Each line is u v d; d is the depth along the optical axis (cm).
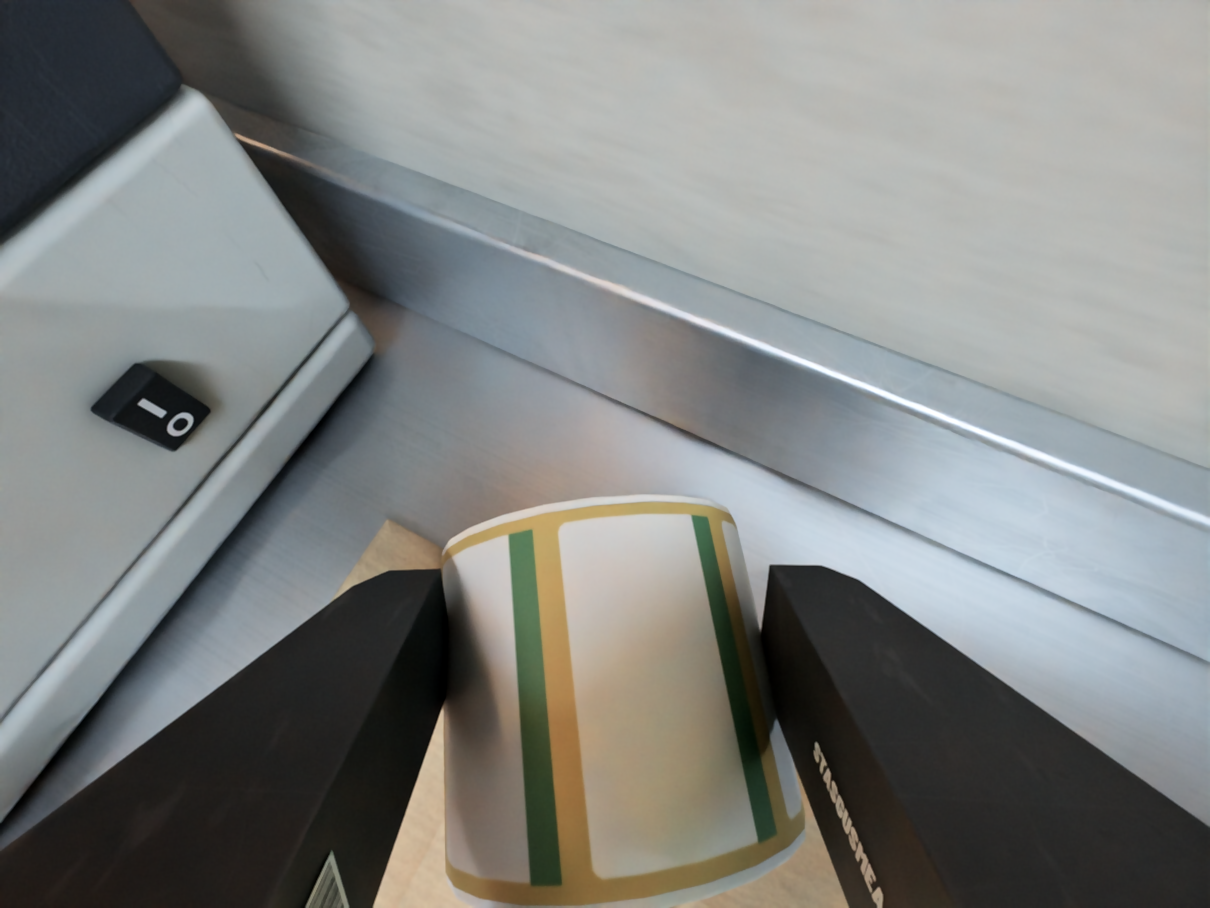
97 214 9.9
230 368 13.9
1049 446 11.3
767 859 8.0
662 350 14.6
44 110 8.7
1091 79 7.5
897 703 6.9
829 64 8.9
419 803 13.8
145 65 9.6
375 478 18.0
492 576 9.6
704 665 8.8
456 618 10.1
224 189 11.8
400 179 15.0
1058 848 5.2
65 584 12.4
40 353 10.1
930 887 5.1
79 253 9.9
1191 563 11.8
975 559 16.3
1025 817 5.5
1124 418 12.0
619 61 10.5
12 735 12.8
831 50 8.7
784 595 9.1
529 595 9.1
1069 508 12.1
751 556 16.6
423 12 11.7
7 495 10.6
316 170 15.4
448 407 18.9
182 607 16.5
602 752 8.0
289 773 6.1
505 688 8.7
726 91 10.0
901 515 16.0
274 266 13.7
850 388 12.3
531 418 18.7
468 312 18.3
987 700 6.9
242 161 11.9
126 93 9.6
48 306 9.9
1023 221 9.5
